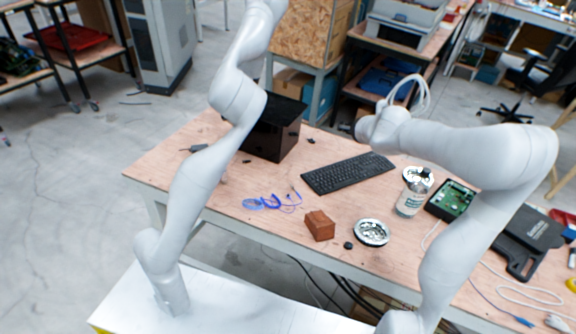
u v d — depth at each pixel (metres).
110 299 1.014
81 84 2.622
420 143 0.560
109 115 2.809
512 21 4.218
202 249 2.034
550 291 1.055
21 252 1.869
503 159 0.405
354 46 2.831
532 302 1.018
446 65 4.500
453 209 1.184
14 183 2.192
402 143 0.612
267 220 1.098
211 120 1.435
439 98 3.809
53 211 2.082
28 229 1.974
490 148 0.417
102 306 0.997
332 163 1.341
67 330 1.625
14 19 3.813
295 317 1.052
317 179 1.234
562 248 1.191
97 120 2.744
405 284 1.001
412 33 2.279
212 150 0.665
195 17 3.784
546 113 3.913
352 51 2.837
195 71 3.500
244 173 1.235
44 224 2.011
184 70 3.374
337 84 2.949
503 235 1.129
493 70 4.256
